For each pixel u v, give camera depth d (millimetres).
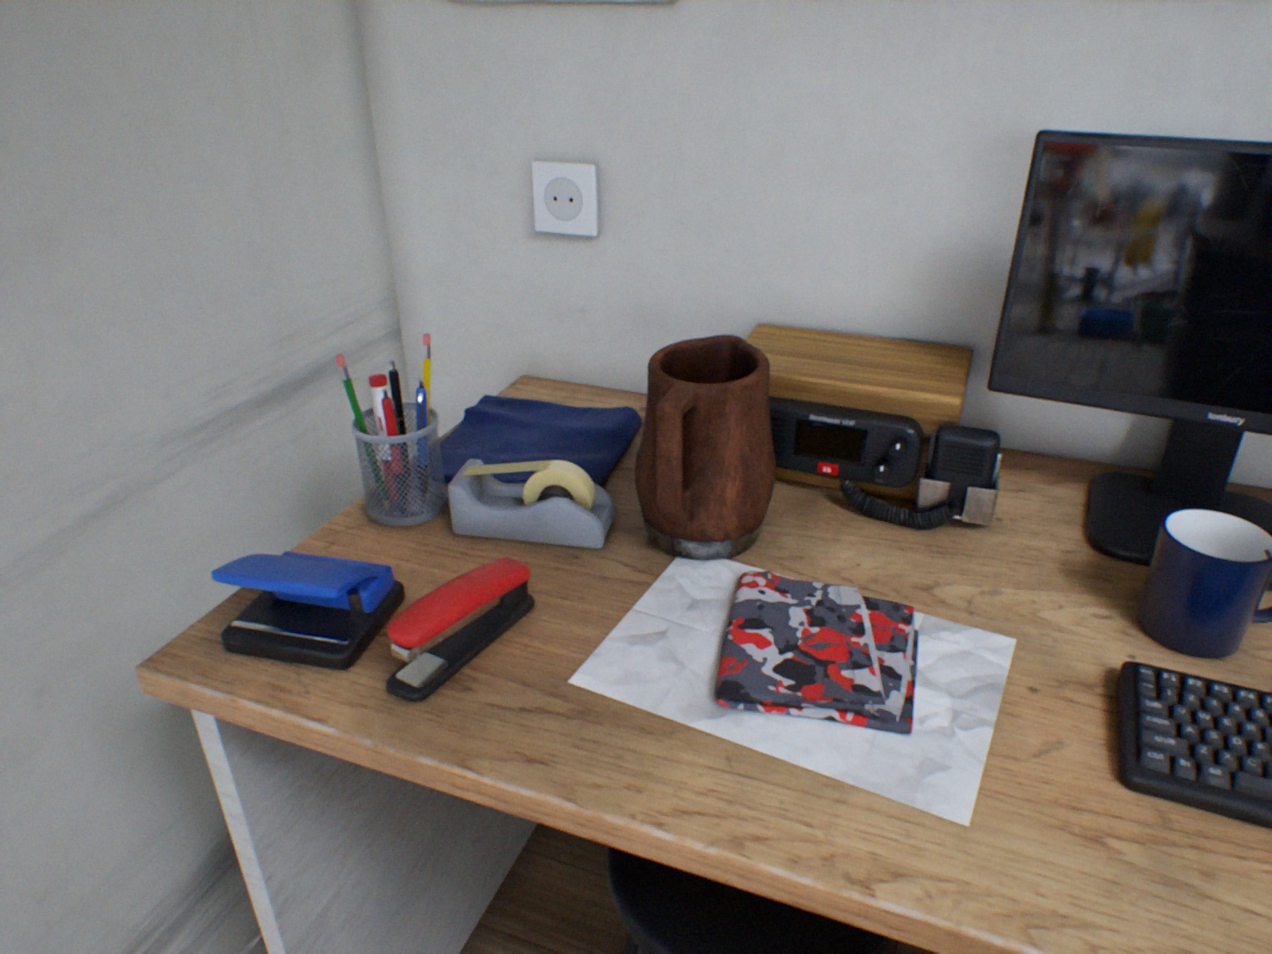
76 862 932
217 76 928
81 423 852
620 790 607
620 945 1309
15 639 828
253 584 695
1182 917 524
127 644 945
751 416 788
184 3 878
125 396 892
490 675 708
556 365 1225
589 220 1099
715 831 578
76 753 909
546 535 865
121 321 873
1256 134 835
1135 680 673
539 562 845
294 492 1143
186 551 997
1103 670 710
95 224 831
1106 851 563
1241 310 767
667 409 737
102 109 818
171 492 964
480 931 1329
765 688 670
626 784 612
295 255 1074
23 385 794
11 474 798
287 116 1025
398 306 1276
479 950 1303
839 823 583
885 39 910
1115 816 587
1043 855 561
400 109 1139
